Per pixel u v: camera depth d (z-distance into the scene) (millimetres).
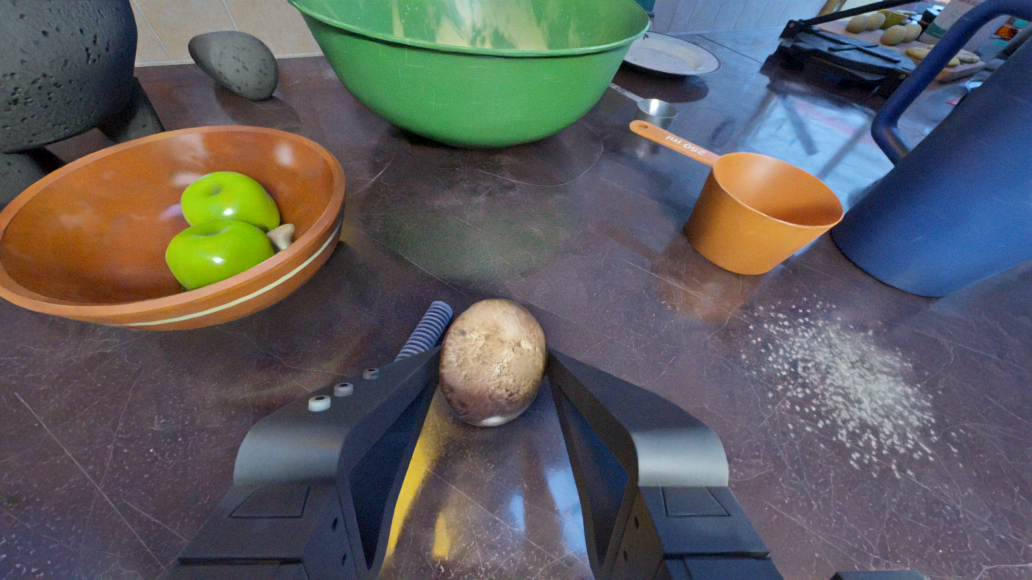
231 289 143
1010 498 172
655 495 66
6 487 136
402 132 337
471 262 237
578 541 144
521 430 170
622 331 213
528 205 283
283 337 188
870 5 552
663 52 570
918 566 150
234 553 53
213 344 182
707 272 254
